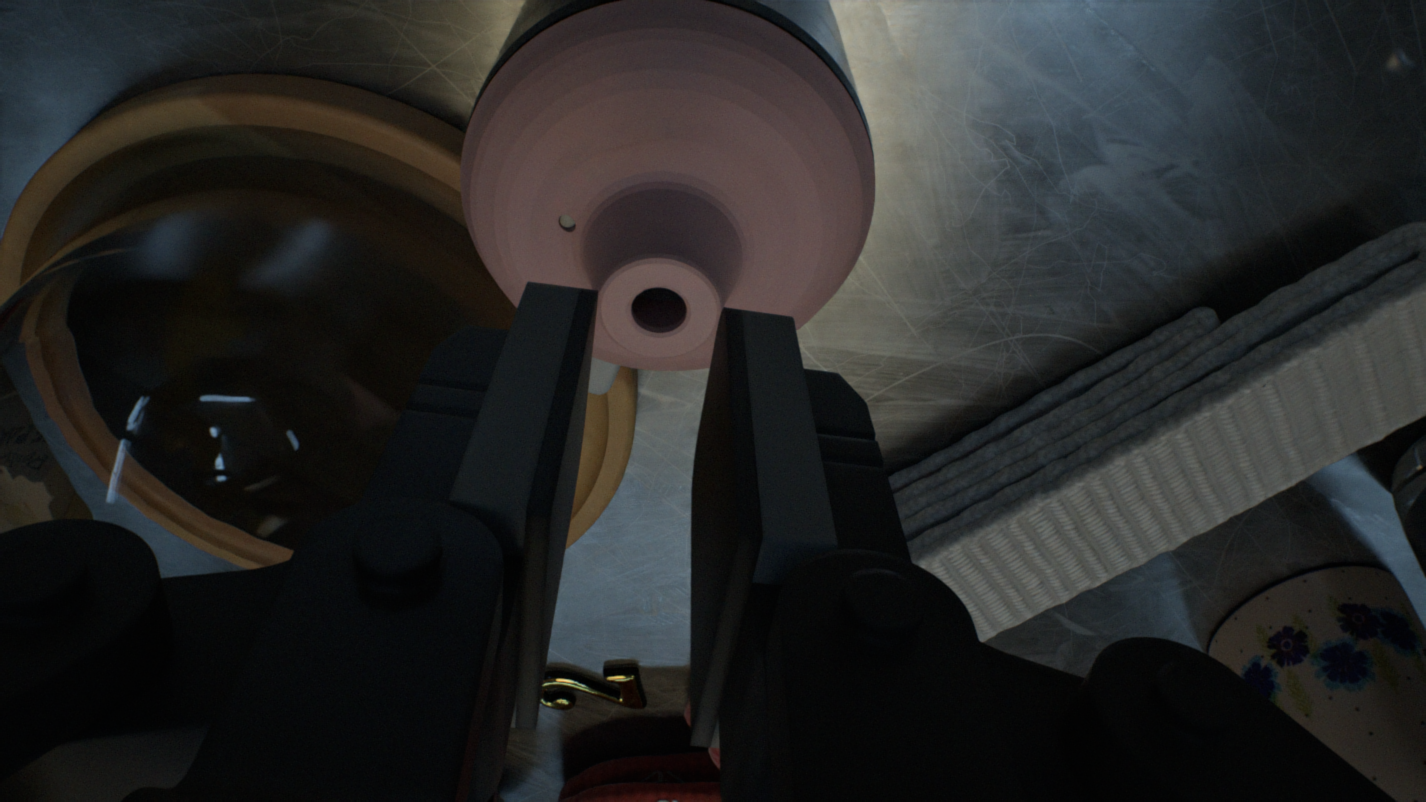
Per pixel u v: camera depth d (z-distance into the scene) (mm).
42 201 233
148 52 222
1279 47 223
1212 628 388
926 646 53
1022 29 222
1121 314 279
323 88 225
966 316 280
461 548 54
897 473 320
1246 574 364
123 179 234
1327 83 228
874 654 52
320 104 219
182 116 219
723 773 65
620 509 335
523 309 83
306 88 223
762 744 57
